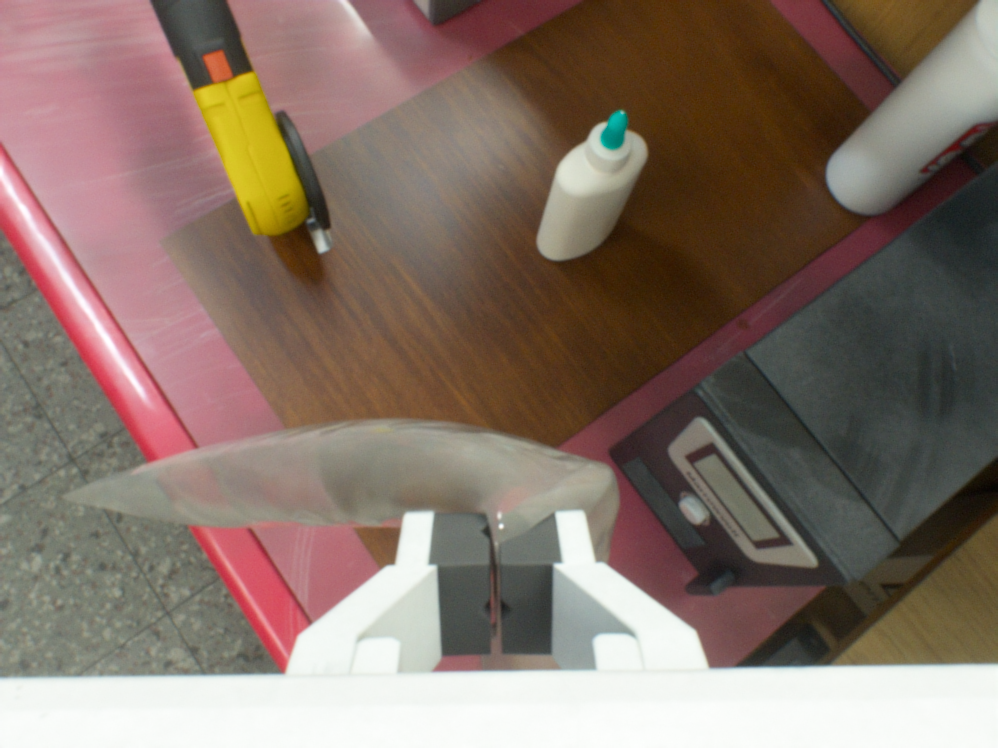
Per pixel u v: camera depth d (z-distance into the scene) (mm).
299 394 479
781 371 334
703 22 583
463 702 81
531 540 123
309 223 501
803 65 581
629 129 552
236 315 489
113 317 484
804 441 326
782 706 80
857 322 344
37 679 87
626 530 476
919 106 452
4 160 506
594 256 522
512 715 79
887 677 84
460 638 123
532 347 501
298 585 450
